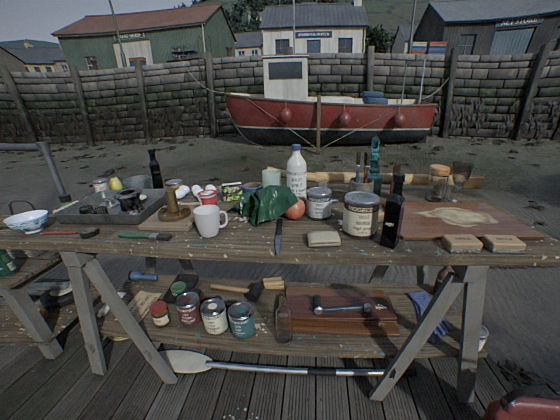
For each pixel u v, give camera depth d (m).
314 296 1.240
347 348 1.053
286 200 0.934
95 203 1.155
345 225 0.834
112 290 0.942
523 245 0.700
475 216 0.922
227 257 0.783
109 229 0.911
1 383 1.182
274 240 0.826
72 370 1.217
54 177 1.408
